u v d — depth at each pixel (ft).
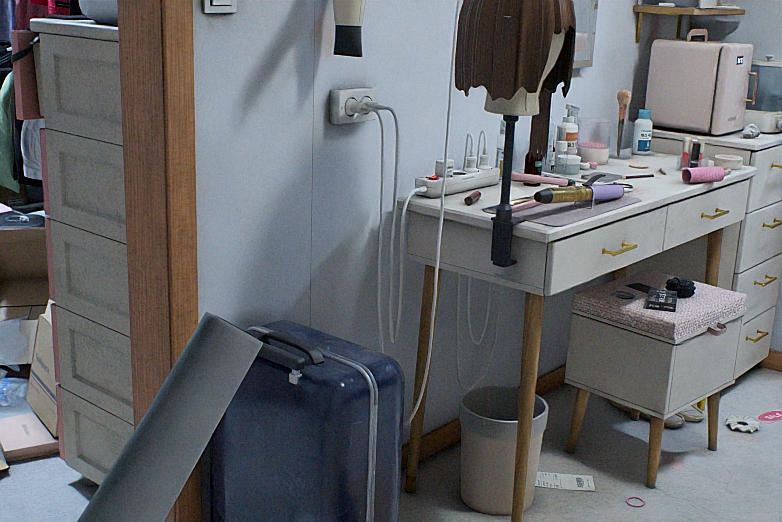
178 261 5.966
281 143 6.456
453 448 8.691
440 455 8.554
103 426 7.371
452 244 7.095
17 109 7.286
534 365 6.941
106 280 6.960
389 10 6.977
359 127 6.998
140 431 0.404
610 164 8.894
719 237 9.111
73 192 7.027
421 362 7.592
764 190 9.493
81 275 7.169
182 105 5.743
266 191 6.445
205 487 6.595
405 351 7.989
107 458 7.422
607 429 9.180
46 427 8.538
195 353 0.407
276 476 5.924
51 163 7.093
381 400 5.825
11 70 12.467
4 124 11.699
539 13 5.901
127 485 0.395
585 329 8.283
